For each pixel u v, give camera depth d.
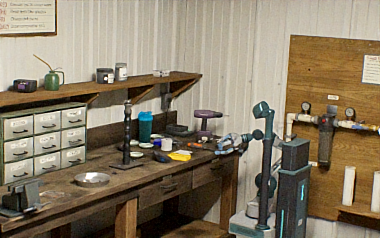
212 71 4.733
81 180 3.422
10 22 3.459
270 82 4.481
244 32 4.543
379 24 4.009
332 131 4.139
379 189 3.978
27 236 2.940
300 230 3.758
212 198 4.879
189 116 4.897
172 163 3.871
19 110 3.410
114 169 3.684
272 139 3.590
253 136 3.935
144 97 4.603
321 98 4.245
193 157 4.041
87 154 4.002
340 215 4.151
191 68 4.829
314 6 4.229
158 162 3.881
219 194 4.820
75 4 3.885
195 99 4.850
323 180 4.315
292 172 3.585
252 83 4.540
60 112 3.556
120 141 4.372
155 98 4.685
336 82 4.173
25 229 2.924
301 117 4.234
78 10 3.918
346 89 4.142
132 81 4.126
